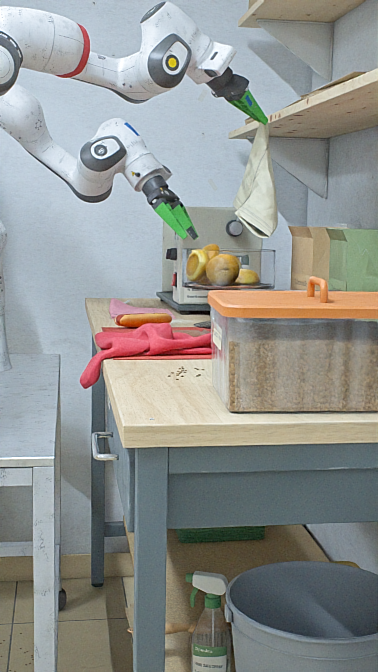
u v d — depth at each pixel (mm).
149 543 1172
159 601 1185
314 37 2519
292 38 2510
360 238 1747
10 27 1614
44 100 2632
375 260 1756
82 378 1640
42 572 1519
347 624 1665
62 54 1672
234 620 1498
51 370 2280
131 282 2745
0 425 1702
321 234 1907
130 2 2629
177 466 1168
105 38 2633
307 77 2736
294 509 1247
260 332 1286
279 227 2789
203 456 1171
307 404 1213
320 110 1850
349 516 1261
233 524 1237
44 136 2186
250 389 1202
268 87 2723
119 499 2836
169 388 1371
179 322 2164
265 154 1975
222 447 1173
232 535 2599
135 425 1137
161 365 1569
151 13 1808
